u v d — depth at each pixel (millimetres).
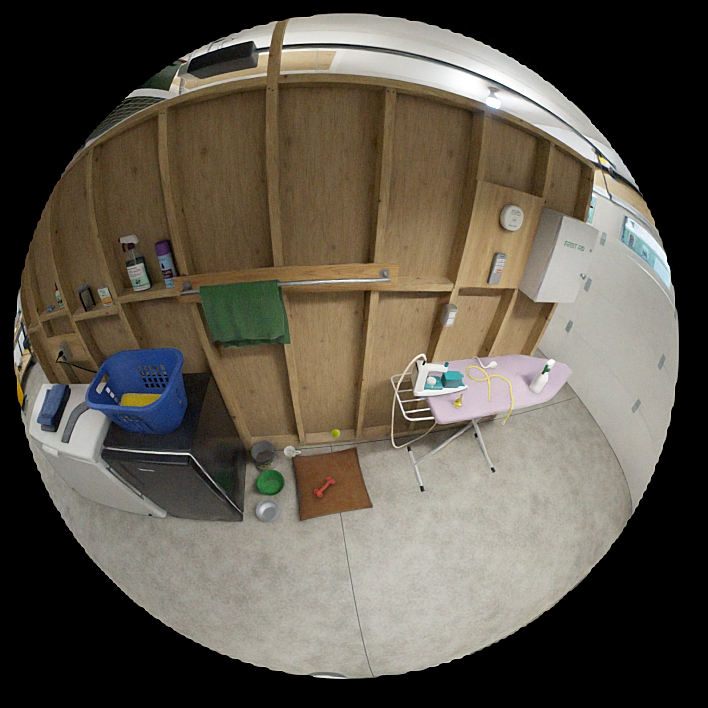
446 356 1636
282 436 1902
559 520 1308
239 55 663
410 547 1332
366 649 793
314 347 1434
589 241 951
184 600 892
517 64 603
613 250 1607
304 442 1856
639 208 1033
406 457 1838
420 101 744
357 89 702
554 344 2619
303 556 1280
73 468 860
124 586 720
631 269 1421
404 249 1155
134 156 676
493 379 1248
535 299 1146
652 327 1234
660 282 1020
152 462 854
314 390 1648
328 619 971
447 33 554
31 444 1165
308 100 712
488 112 703
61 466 862
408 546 1338
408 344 1522
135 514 1276
